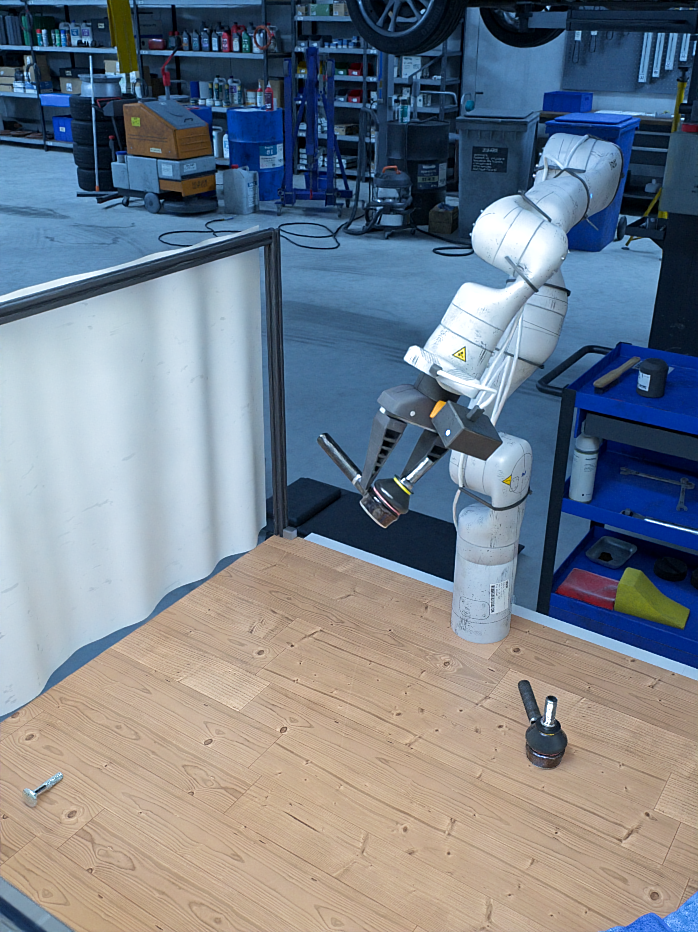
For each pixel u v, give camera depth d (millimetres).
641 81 8919
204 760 1176
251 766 1167
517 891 1002
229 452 1536
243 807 1106
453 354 1022
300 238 7998
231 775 1153
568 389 2420
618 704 1275
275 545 1651
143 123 8595
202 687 1303
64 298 1124
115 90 9720
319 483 3557
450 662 1355
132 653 1371
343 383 4875
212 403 1473
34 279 6735
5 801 1113
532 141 7953
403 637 1409
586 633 1425
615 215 7776
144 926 962
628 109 9153
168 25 11882
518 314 1064
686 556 2912
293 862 1035
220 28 11043
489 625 1381
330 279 6774
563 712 1260
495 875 1021
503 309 1010
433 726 1234
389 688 1303
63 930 338
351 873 1022
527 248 986
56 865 1030
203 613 1463
